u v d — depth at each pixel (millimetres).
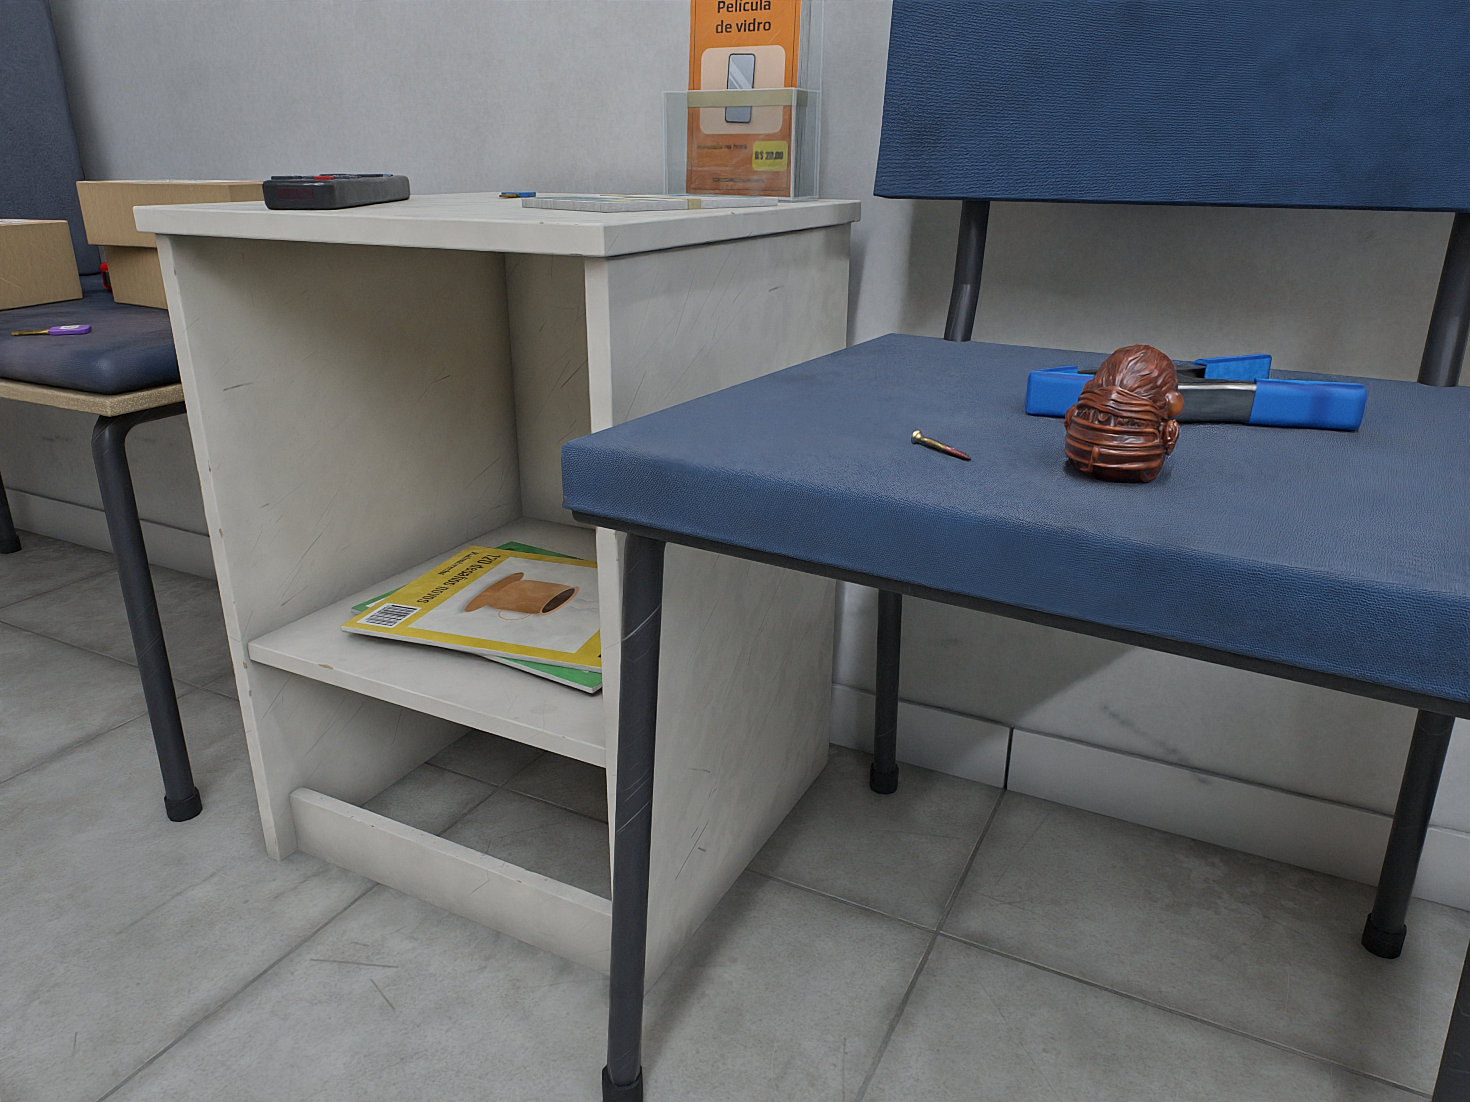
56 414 1616
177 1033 748
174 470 1522
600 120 1029
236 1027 753
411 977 800
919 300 938
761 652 876
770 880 909
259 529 853
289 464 869
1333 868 916
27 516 1732
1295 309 805
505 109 1075
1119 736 978
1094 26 689
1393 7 606
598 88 1019
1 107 1202
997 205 882
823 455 498
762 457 495
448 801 1019
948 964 815
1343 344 797
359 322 911
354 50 1140
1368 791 890
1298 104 640
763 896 889
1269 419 549
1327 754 896
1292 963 818
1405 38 607
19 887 897
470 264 1024
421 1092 702
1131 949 832
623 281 601
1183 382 550
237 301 801
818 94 922
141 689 1230
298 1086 706
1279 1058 731
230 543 831
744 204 754
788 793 993
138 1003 775
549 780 1054
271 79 1207
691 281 670
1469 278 644
